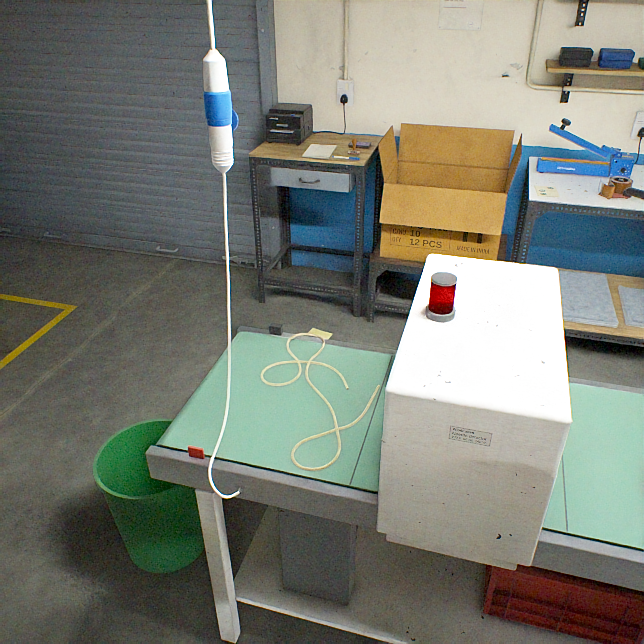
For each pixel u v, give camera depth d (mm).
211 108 1218
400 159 3300
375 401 1616
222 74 1195
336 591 1692
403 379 1162
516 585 1607
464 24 2985
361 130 3408
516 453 1134
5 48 3722
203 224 3947
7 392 2893
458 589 1757
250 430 1523
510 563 1346
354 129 3416
